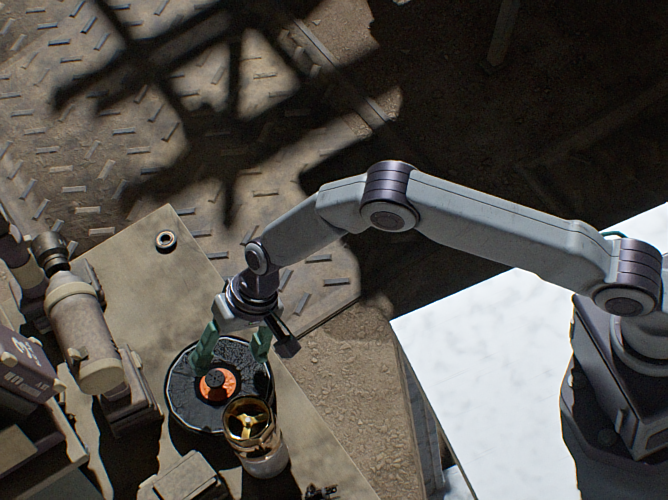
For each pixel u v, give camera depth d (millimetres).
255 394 1792
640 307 1445
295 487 1753
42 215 3083
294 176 3046
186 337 1891
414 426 2145
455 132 3064
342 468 1759
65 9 3420
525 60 3149
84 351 1582
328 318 2848
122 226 3037
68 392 1868
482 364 1825
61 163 3155
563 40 3167
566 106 3065
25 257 1793
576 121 3039
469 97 3111
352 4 3305
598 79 3094
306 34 3264
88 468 1803
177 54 3286
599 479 1716
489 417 1783
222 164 3092
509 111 3077
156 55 3290
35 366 1441
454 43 3201
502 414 1782
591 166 2964
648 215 1914
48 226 3064
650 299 1437
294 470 1766
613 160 2966
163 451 1803
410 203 1389
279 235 1543
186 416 1787
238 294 1640
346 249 2931
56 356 1901
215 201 3040
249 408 1707
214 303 1667
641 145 2977
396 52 3207
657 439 1606
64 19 3402
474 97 3110
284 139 3108
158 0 3392
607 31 3166
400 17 3264
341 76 3184
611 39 3152
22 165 3167
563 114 3054
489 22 3223
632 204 2900
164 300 1928
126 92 3244
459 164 3016
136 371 1812
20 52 3362
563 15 3208
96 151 3160
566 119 3046
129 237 1993
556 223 1421
